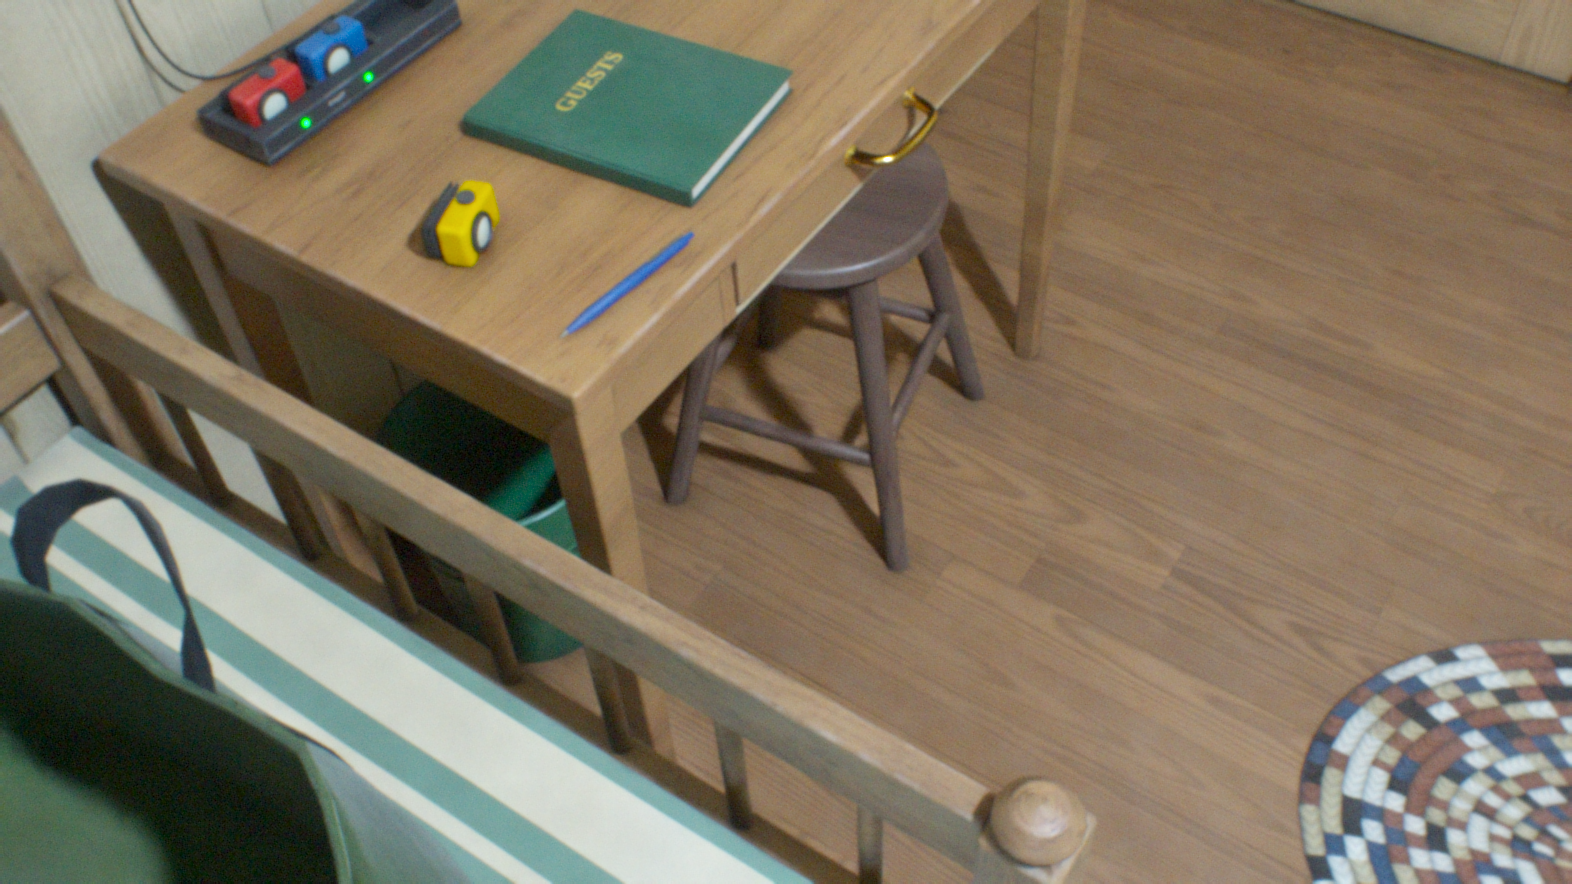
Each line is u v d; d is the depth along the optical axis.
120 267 1.417
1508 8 2.430
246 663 1.179
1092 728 1.748
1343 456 1.991
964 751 1.737
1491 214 2.280
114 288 1.421
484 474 1.875
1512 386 2.056
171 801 1.088
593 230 1.218
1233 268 2.231
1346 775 1.688
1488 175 2.338
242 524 1.393
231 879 1.048
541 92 1.308
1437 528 1.909
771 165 1.261
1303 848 1.639
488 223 1.200
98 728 1.122
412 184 1.267
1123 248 2.270
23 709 1.125
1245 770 1.704
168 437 1.448
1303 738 1.727
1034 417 2.061
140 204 1.407
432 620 1.313
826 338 2.177
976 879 0.929
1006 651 1.821
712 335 1.309
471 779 1.102
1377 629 1.816
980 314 2.194
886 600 1.877
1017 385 2.101
